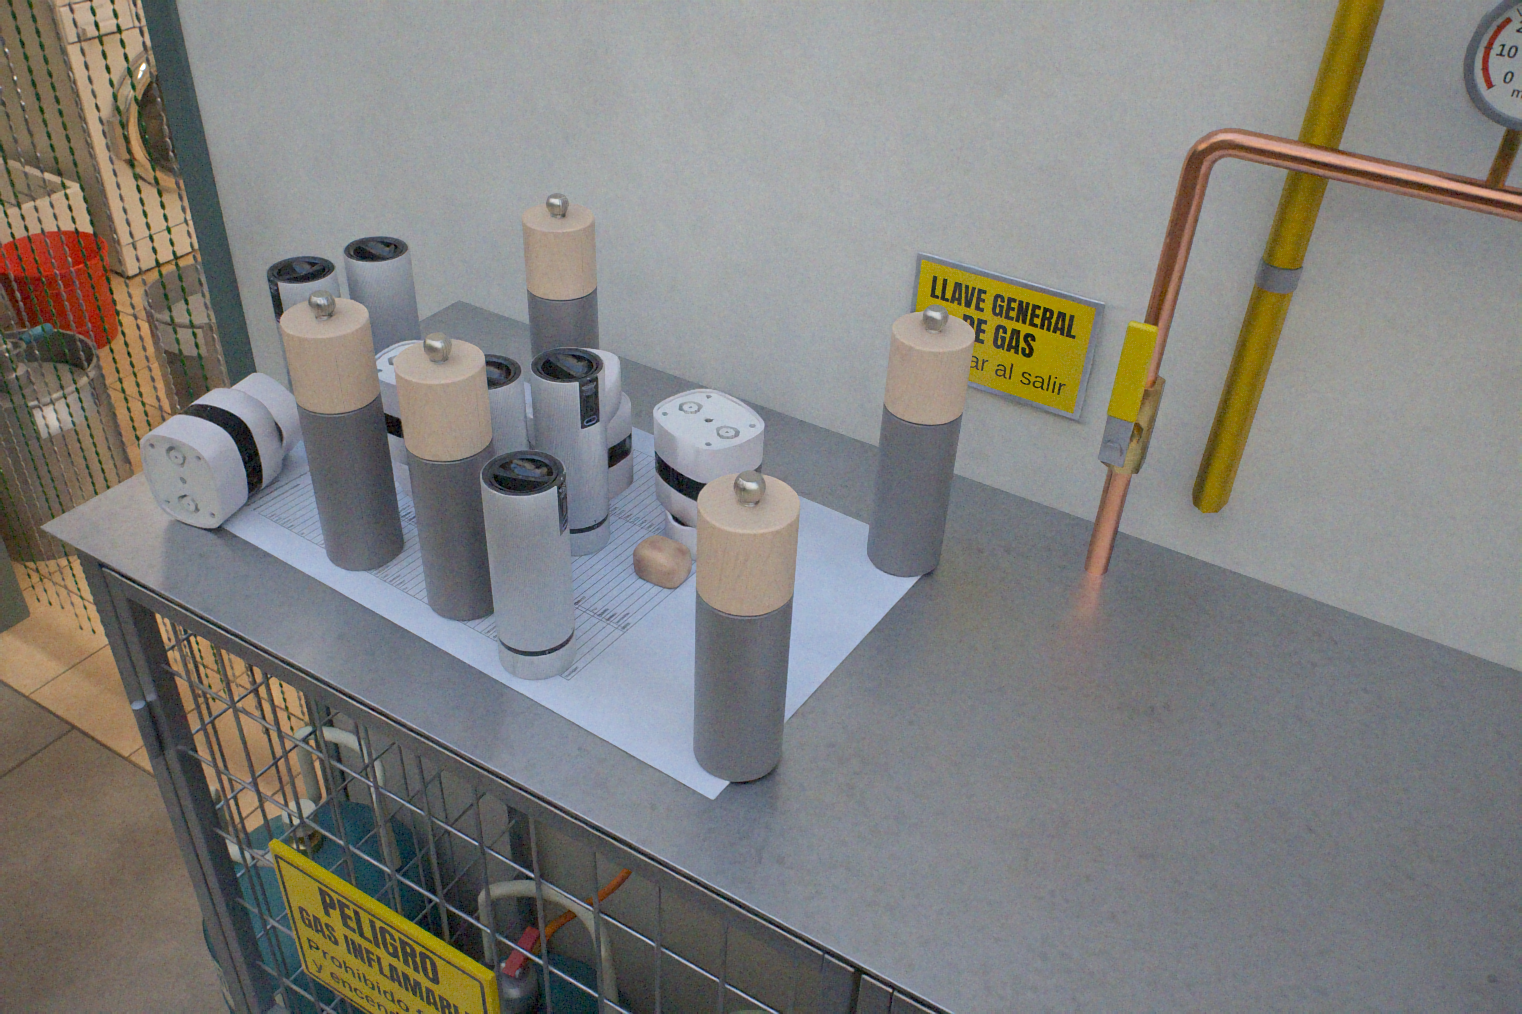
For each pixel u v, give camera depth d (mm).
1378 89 766
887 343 1042
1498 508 851
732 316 1113
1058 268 931
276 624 878
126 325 3758
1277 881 737
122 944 2084
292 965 1614
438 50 1138
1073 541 996
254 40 1256
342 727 1883
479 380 793
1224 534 967
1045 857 744
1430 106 756
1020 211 924
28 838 2247
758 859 734
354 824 1726
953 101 910
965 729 825
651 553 919
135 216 3922
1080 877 733
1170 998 672
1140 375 822
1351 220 810
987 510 1025
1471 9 722
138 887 2174
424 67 1156
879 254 1004
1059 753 812
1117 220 890
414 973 1033
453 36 1121
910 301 1011
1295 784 799
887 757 802
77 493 2822
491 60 1112
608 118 1077
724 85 1002
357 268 1005
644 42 1021
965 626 908
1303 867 746
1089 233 905
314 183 1314
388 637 872
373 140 1238
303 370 829
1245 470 933
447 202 1227
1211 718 844
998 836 755
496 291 1252
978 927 703
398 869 1716
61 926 2106
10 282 3439
